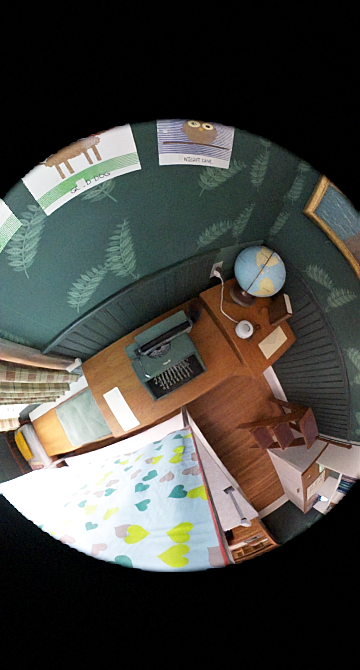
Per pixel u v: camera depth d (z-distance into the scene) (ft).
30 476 0.965
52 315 1.184
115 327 2.279
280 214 1.174
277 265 1.442
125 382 2.393
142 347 2.126
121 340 2.562
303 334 2.269
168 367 2.140
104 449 3.399
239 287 2.602
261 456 3.811
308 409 2.181
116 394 2.340
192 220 1.093
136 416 2.258
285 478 2.513
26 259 0.497
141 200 0.681
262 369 2.328
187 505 0.474
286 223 1.220
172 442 1.624
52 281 0.869
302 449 2.260
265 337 2.461
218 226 1.295
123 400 2.317
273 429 2.832
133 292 1.747
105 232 0.813
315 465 1.377
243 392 4.468
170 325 2.184
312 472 1.317
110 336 2.442
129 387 2.373
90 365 2.465
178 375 2.184
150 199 0.702
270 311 2.486
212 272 2.303
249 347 2.425
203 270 2.117
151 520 0.378
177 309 2.675
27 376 1.058
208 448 3.414
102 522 0.318
